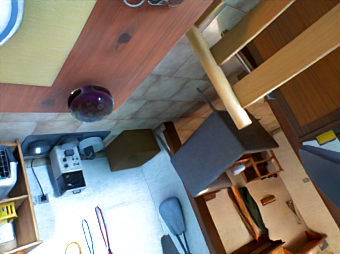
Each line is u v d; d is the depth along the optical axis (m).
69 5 0.332
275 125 5.358
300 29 1.498
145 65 0.501
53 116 2.049
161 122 2.958
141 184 3.182
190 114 3.065
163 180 3.026
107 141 2.883
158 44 0.460
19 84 0.430
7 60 0.376
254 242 4.306
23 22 0.333
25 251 1.995
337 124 1.395
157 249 2.930
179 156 2.599
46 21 0.341
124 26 0.396
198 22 0.669
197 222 2.703
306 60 0.531
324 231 5.249
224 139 2.283
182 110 2.867
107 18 0.373
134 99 2.259
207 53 0.654
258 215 4.553
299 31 1.502
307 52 0.529
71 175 2.548
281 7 0.546
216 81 0.642
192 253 2.775
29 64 0.395
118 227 2.781
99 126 2.482
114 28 0.393
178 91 2.425
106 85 0.514
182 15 0.420
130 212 2.934
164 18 0.411
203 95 2.452
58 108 0.527
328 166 0.088
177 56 1.921
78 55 0.416
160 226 3.078
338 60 1.384
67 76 0.451
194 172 2.483
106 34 0.398
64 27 0.358
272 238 4.646
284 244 4.761
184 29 0.451
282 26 1.563
